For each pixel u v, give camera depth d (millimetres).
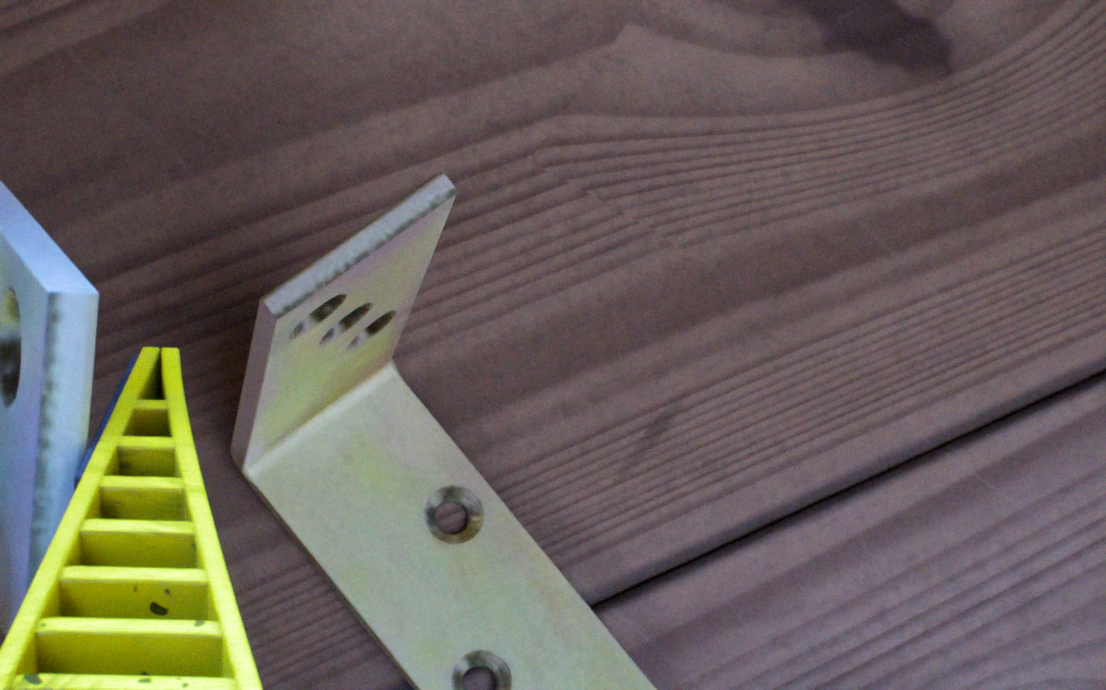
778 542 510
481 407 507
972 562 517
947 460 523
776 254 531
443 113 526
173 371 246
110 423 233
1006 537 520
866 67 550
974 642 511
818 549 511
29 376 231
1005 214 545
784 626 504
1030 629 514
